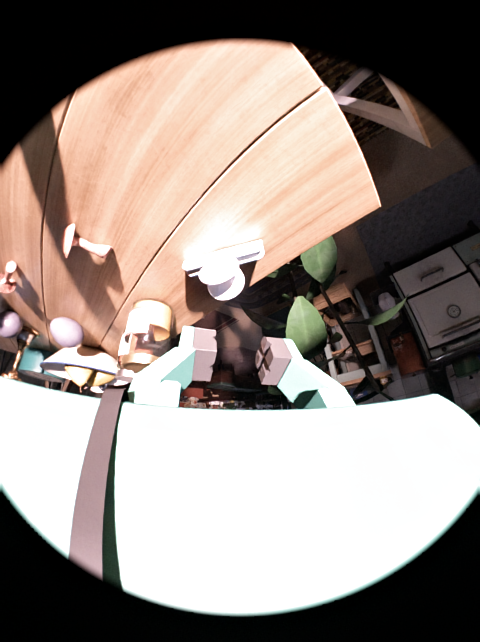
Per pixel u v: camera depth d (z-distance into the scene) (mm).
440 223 870
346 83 314
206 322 1907
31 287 230
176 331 412
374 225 957
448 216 809
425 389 1256
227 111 99
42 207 133
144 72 64
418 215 852
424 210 813
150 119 96
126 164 123
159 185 146
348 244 1102
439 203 748
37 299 259
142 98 81
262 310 1779
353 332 1885
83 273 229
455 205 728
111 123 91
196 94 85
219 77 76
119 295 283
